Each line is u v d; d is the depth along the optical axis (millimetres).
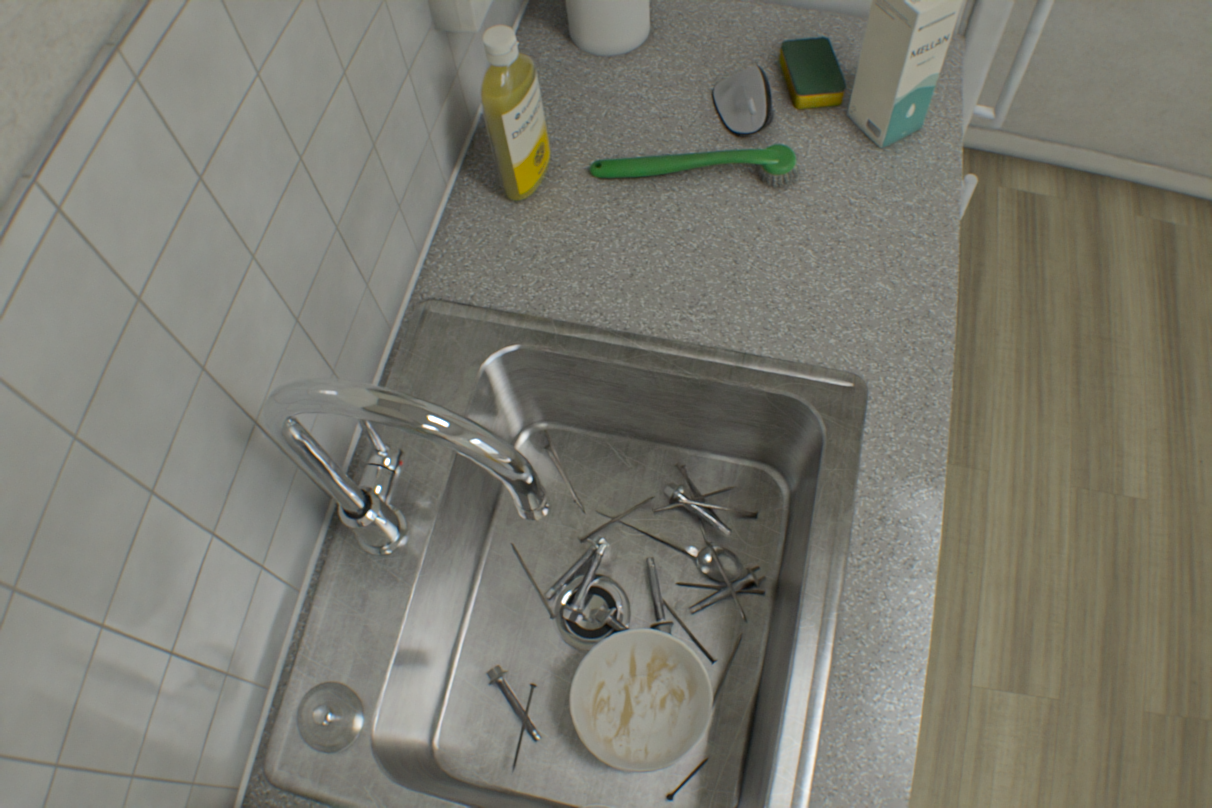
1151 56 1803
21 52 413
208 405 655
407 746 886
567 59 1164
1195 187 2094
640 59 1158
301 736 800
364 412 556
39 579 489
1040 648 1668
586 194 1063
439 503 905
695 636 1000
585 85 1141
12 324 440
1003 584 1730
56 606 507
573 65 1159
